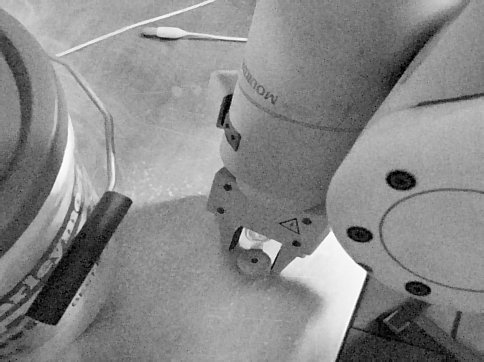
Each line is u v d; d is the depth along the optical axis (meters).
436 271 0.219
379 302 1.381
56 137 0.291
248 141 0.372
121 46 0.658
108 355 0.482
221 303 0.504
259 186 0.389
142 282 0.514
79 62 0.647
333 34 0.298
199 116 0.607
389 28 0.293
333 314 0.497
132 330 0.493
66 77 0.636
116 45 0.659
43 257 0.337
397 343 1.330
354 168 0.207
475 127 0.181
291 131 0.348
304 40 0.306
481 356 1.312
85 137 0.595
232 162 0.395
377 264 0.228
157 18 0.675
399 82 0.262
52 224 0.332
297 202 0.416
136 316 0.499
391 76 0.319
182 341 0.487
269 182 0.383
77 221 0.373
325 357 0.479
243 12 0.683
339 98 0.325
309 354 0.481
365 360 1.311
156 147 0.587
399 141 0.195
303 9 0.296
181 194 0.559
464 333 1.339
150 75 0.636
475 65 0.187
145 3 0.693
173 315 0.499
